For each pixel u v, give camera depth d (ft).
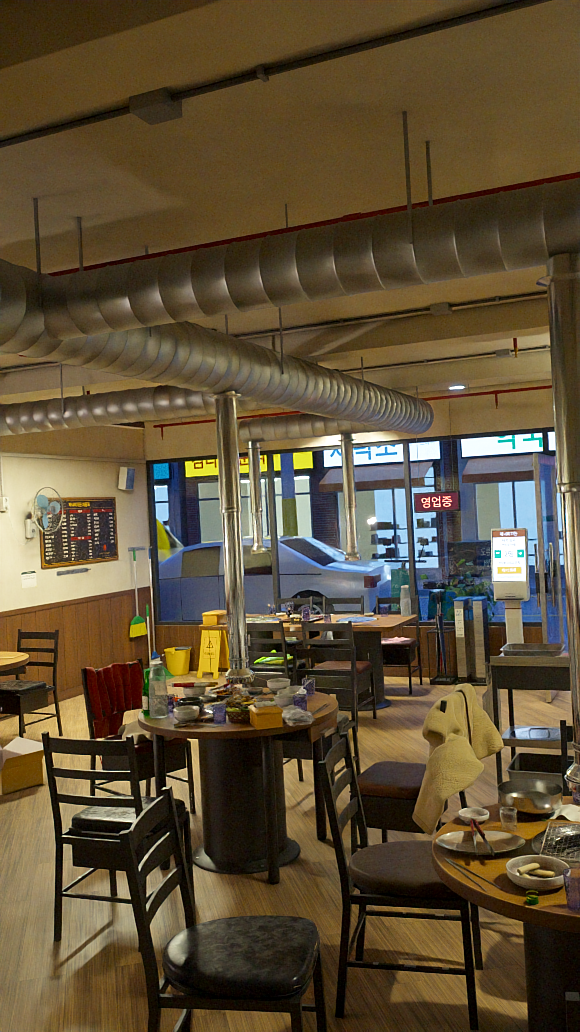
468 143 9.306
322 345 18.362
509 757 19.906
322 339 18.360
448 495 29.004
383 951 11.499
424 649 29.671
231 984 7.999
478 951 10.925
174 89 7.805
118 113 8.067
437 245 8.435
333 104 8.251
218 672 31.335
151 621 33.780
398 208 10.237
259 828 14.455
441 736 12.885
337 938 11.911
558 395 8.208
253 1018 10.125
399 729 22.917
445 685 28.188
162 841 9.080
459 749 12.739
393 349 18.162
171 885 9.109
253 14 5.733
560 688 15.530
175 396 19.066
